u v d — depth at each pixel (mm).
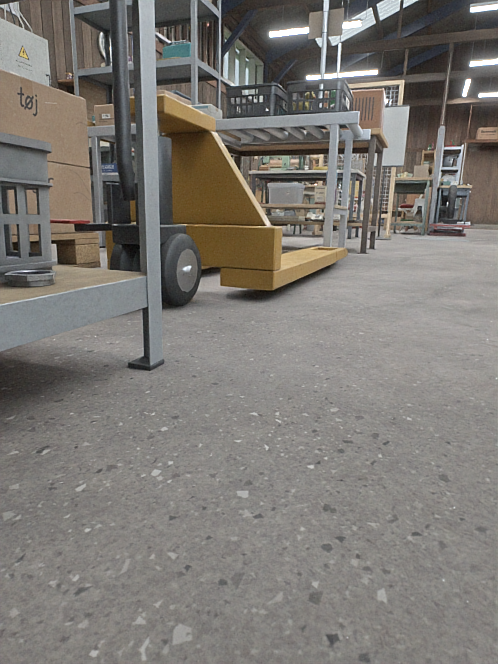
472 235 7801
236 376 646
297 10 9309
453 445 462
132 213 1324
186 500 362
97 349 758
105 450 436
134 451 435
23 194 549
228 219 1219
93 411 521
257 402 557
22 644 239
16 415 506
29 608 260
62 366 670
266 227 1166
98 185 2869
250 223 1199
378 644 243
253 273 1206
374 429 493
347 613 262
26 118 1507
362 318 1045
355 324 984
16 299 437
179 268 1078
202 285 1482
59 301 484
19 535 319
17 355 717
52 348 758
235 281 1230
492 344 849
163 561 298
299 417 518
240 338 848
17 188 539
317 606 266
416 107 14976
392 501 368
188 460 422
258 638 245
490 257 2968
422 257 2835
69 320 501
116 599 268
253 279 1209
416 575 291
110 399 556
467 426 506
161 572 289
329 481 393
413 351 791
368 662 233
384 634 249
